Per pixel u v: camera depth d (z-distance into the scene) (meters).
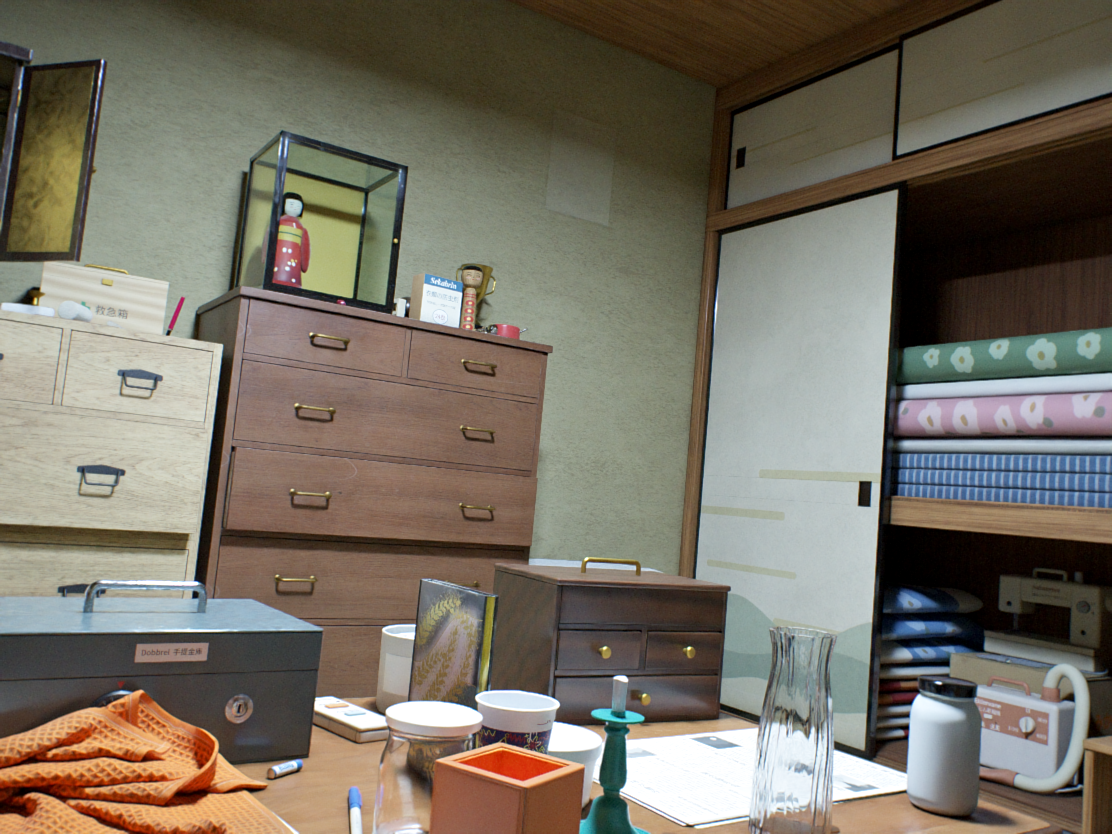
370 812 0.918
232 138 2.858
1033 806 2.585
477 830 0.732
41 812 0.798
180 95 2.779
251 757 1.040
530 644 1.388
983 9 2.946
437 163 3.232
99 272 2.410
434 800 0.757
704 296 3.849
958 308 3.859
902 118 3.152
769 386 3.504
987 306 3.752
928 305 3.979
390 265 2.717
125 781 0.865
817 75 3.539
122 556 2.237
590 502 3.544
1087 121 2.611
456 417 2.730
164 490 2.243
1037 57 2.774
